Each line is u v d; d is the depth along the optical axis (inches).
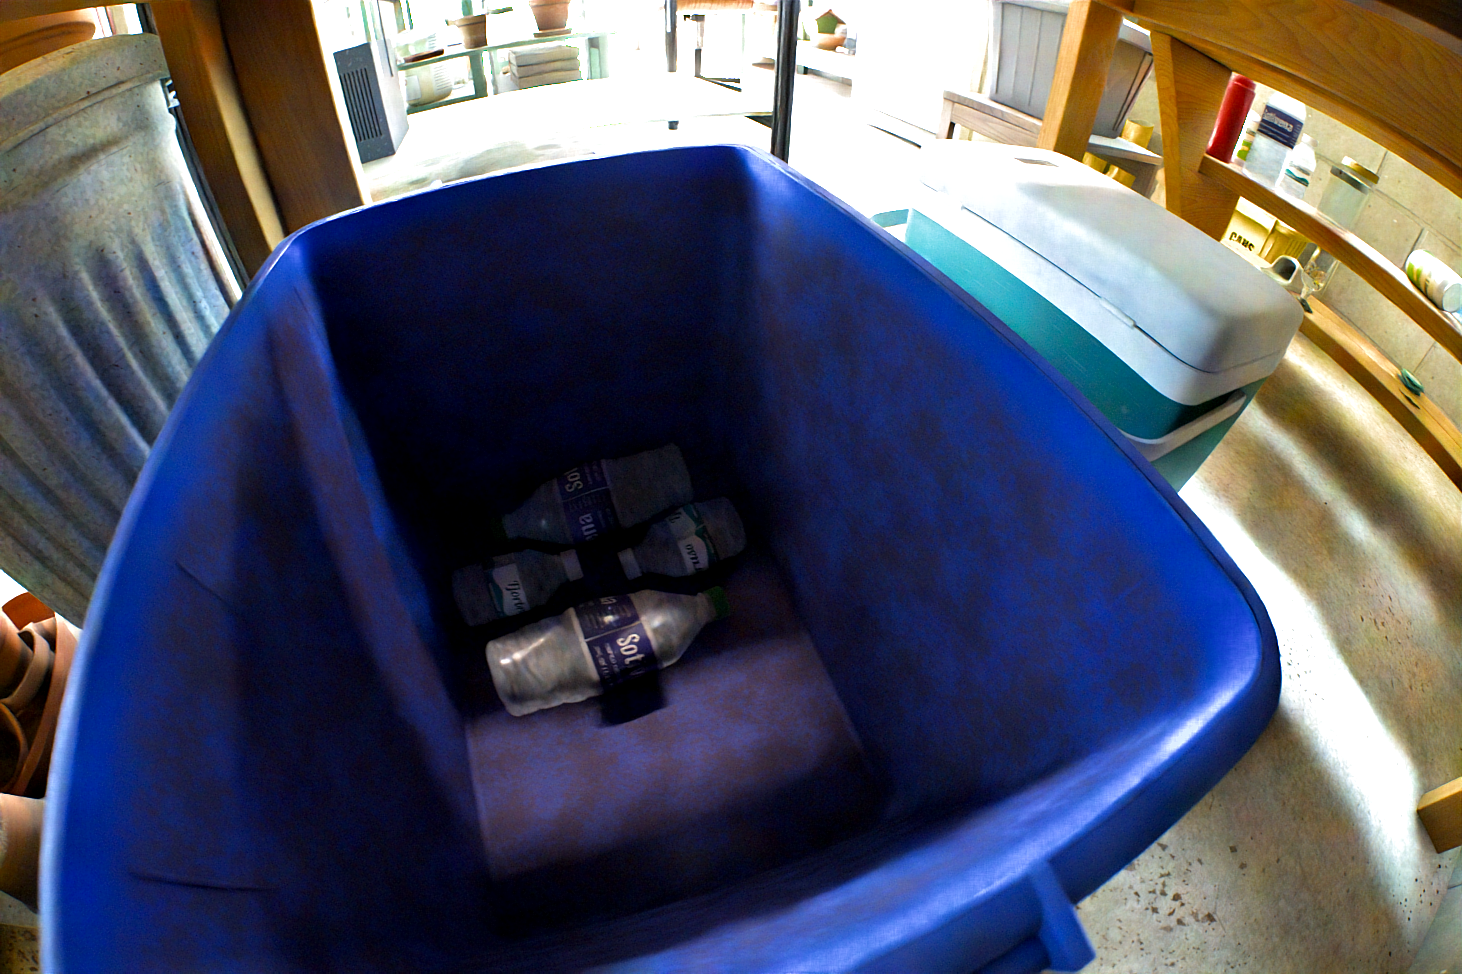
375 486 17.07
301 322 13.75
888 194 54.98
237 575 8.69
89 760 3.88
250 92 12.37
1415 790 12.56
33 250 6.75
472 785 16.51
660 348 22.50
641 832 16.03
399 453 20.16
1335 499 26.33
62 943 2.15
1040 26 26.93
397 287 16.80
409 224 15.53
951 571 12.07
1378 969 7.80
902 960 3.41
